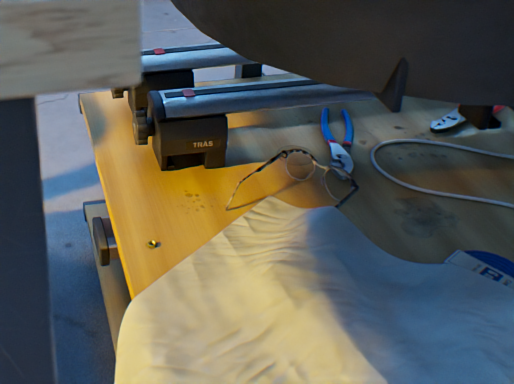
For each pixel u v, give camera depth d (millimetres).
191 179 1052
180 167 1080
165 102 1040
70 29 252
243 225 954
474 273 823
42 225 335
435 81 515
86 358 1207
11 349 365
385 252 900
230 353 767
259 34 565
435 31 483
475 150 1094
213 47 1193
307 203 995
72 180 1663
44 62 256
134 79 264
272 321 793
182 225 959
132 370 785
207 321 808
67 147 1788
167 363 756
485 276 824
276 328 787
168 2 2642
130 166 1085
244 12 559
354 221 958
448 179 1036
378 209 979
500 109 1207
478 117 598
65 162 1729
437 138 1133
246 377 739
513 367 735
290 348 766
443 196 1001
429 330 766
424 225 947
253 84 1078
